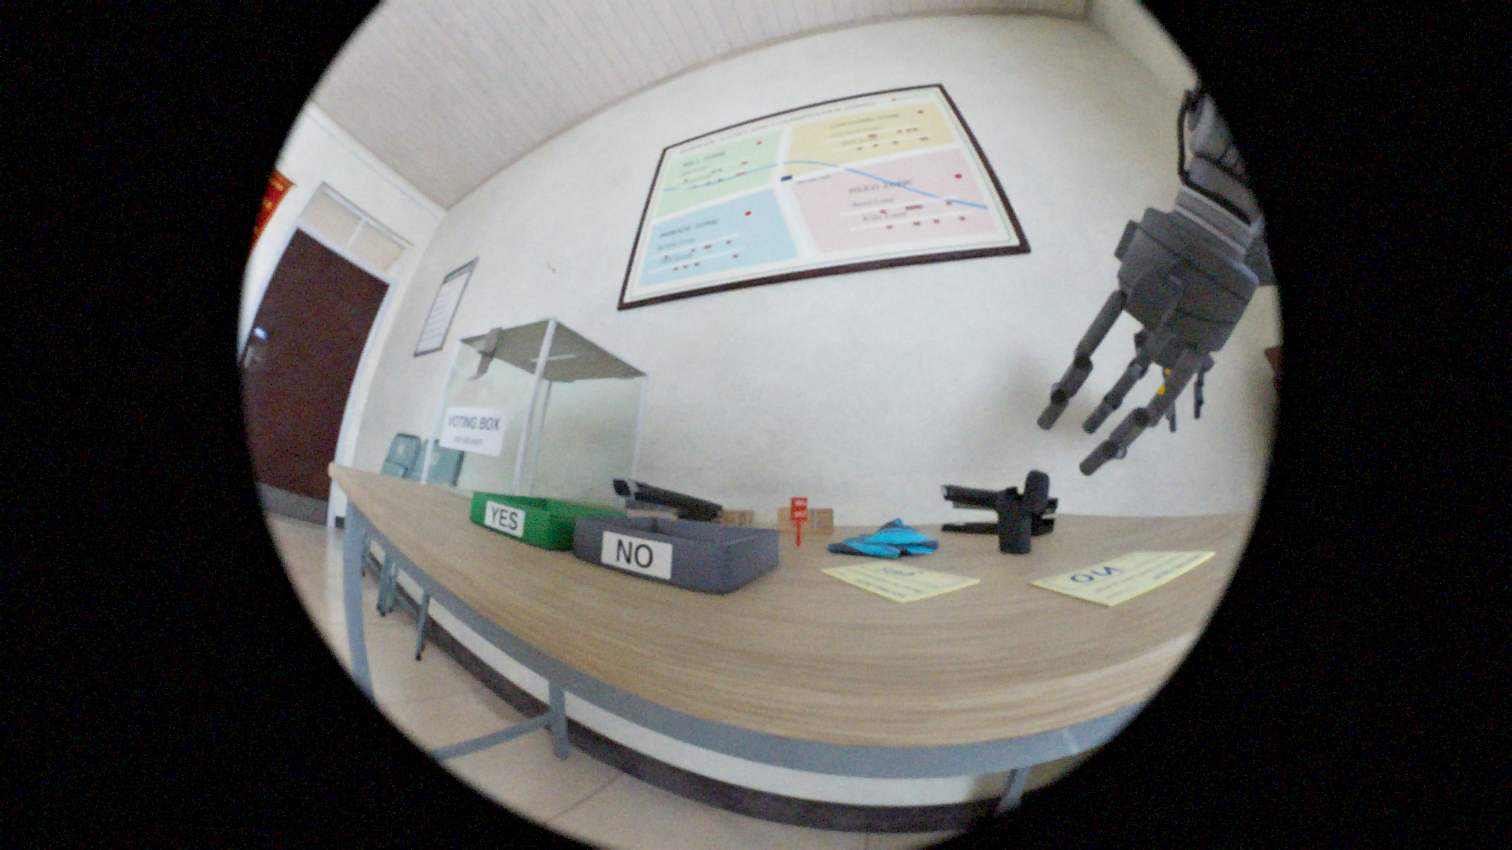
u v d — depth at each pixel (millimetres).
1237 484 313
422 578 201
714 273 944
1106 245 614
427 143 1819
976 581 176
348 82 1044
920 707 68
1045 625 95
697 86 1538
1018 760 65
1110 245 610
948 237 756
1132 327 537
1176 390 144
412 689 470
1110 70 782
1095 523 288
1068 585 129
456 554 158
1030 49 948
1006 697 61
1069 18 971
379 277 1946
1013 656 80
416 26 976
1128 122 687
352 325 1727
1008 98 876
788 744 99
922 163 865
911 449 627
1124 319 549
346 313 1675
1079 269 624
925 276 748
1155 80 690
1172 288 111
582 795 364
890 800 341
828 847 272
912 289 747
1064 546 222
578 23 1314
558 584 157
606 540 214
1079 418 529
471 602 129
